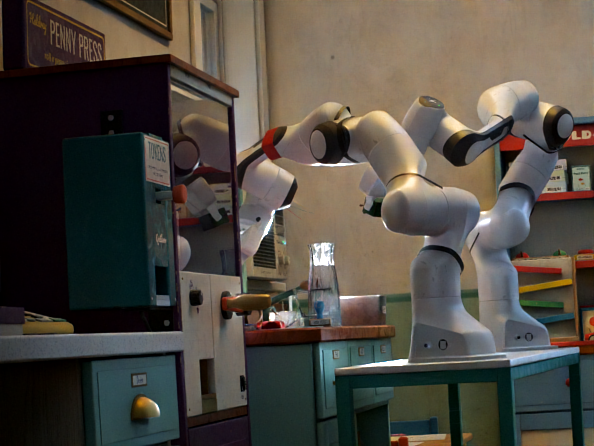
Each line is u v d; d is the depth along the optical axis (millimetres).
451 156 4022
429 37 5764
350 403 3369
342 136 3641
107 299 2872
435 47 5760
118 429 2396
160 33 4494
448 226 3504
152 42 4461
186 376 3058
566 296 5424
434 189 3493
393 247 5767
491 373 3304
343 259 5791
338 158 3662
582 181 5527
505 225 4210
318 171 5810
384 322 4530
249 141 5663
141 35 4363
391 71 5780
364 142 3605
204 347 3198
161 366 2630
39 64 3166
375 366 3356
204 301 3218
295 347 3585
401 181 3484
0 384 2306
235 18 5679
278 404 3588
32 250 3077
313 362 3595
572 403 4439
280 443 3586
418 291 3484
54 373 2295
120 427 2406
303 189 5817
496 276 4272
